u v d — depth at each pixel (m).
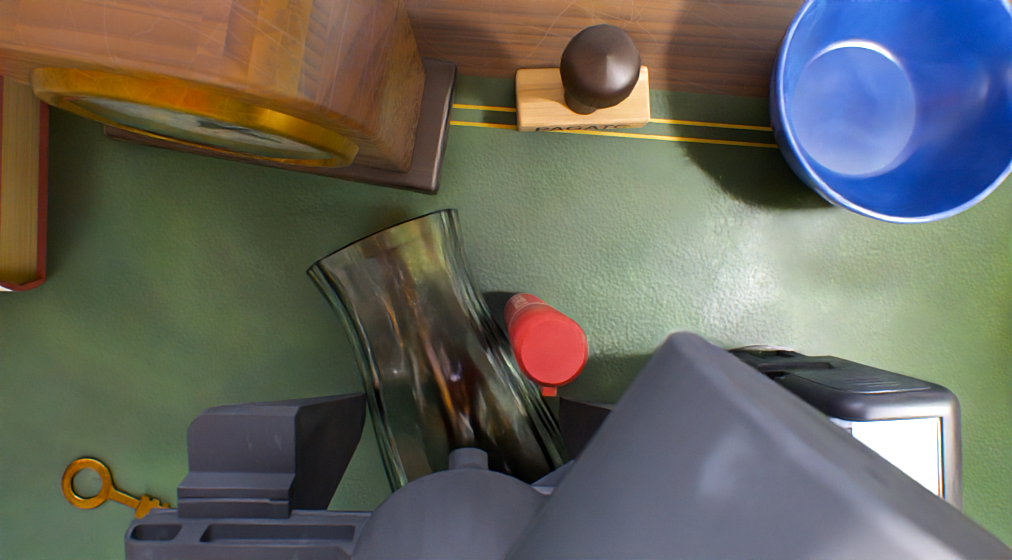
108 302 0.292
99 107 0.190
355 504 0.298
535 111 0.282
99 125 0.291
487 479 0.150
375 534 0.141
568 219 0.301
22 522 0.291
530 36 0.300
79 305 0.291
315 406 0.189
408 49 0.228
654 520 0.050
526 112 0.282
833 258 0.307
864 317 0.308
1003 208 0.311
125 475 0.293
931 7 0.278
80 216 0.291
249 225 0.295
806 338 0.307
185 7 0.156
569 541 0.058
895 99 0.299
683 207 0.304
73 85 0.170
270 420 0.171
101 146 0.291
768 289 0.306
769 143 0.305
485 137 0.299
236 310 0.295
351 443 0.228
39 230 0.288
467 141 0.299
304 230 0.296
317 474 0.195
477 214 0.299
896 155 0.299
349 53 0.182
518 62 0.300
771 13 0.305
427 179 0.283
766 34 0.305
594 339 0.302
